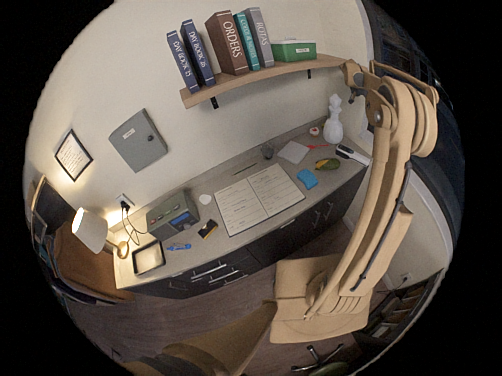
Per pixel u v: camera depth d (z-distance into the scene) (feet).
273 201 2.431
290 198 2.388
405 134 0.333
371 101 0.431
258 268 3.829
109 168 2.008
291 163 2.859
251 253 2.816
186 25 0.872
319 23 1.557
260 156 3.156
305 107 2.905
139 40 1.040
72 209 1.837
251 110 2.539
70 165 1.454
